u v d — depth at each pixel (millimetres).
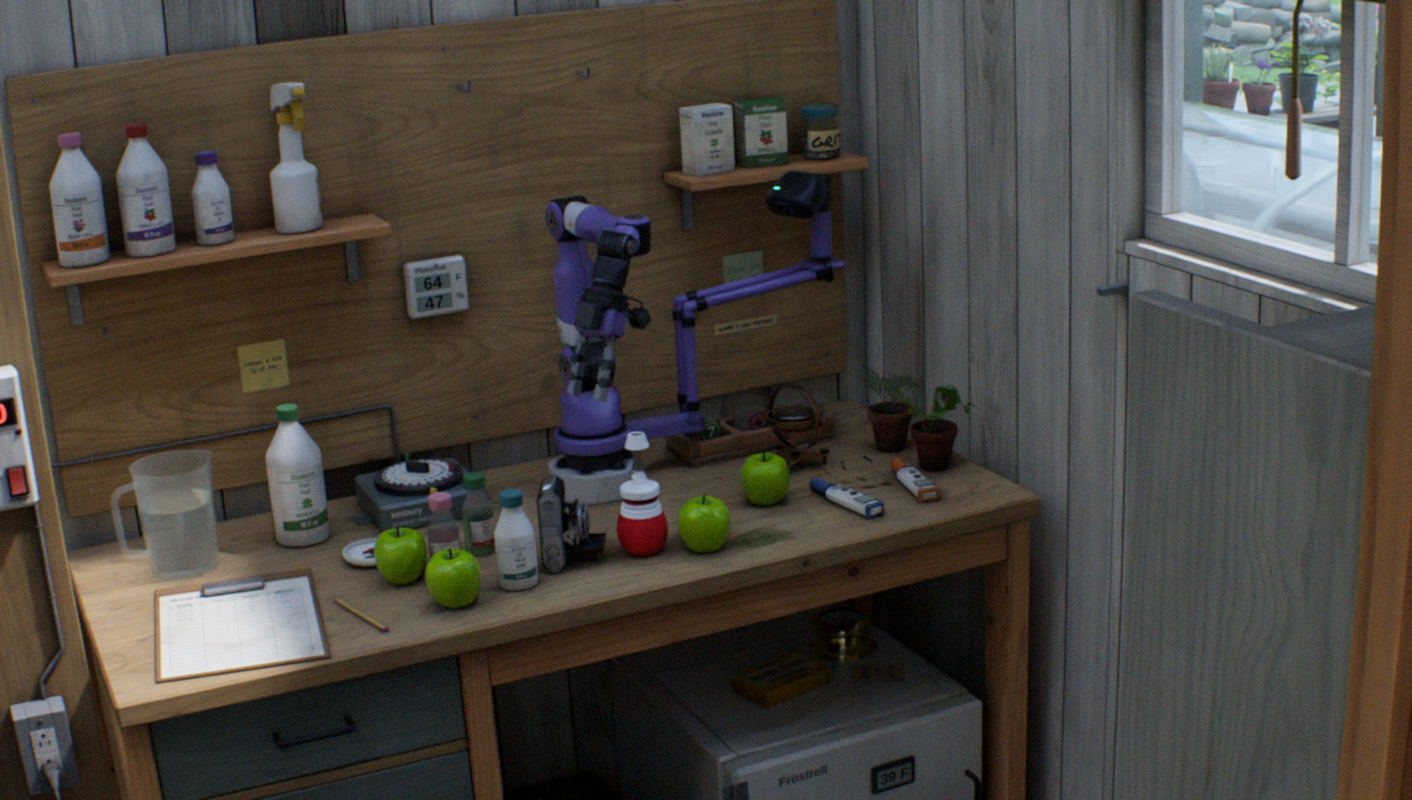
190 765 2292
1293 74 2108
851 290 3260
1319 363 963
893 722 2863
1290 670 1025
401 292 2861
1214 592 1079
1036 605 2934
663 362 3105
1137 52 2491
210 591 2505
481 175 2874
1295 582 1010
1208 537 1076
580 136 2934
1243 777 1080
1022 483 2912
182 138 2642
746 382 3188
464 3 2807
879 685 2991
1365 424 938
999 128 2796
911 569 2740
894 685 2988
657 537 2594
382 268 2837
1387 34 589
